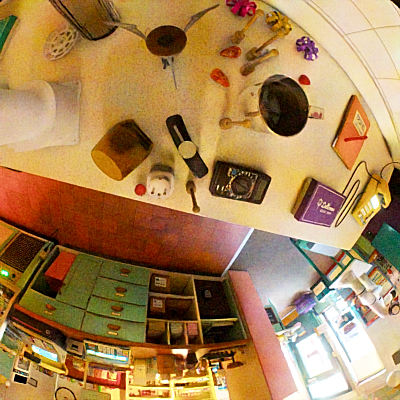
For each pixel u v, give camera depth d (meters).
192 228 1.484
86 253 1.403
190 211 0.355
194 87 0.232
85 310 0.890
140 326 0.964
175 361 1.068
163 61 0.190
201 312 1.331
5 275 0.648
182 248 1.590
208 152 0.296
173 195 0.331
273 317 2.123
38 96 0.123
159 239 1.496
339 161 0.341
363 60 0.124
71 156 0.253
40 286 0.901
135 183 0.306
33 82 0.112
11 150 0.201
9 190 0.951
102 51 0.164
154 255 1.591
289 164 0.329
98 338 0.739
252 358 0.988
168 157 0.290
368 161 0.354
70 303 0.857
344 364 1.353
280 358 0.927
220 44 0.190
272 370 0.817
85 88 0.195
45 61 0.134
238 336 1.203
